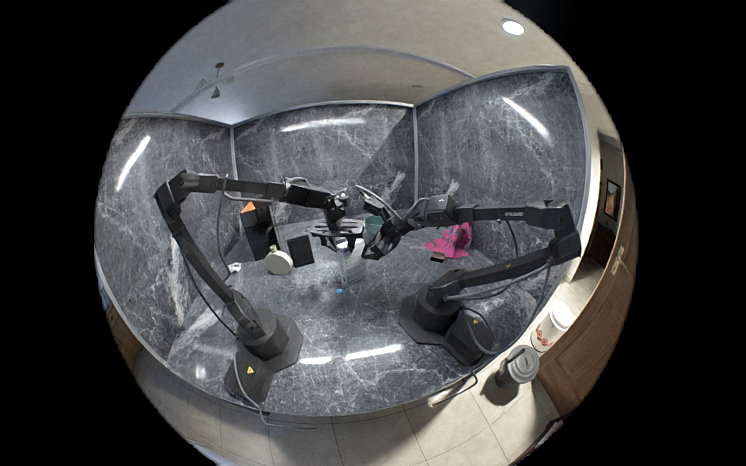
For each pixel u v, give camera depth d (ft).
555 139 0.622
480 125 1.649
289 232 3.356
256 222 2.125
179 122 0.797
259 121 2.592
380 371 0.958
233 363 0.714
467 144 2.060
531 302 1.169
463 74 1.236
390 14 1.436
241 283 1.851
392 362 1.021
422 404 1.916
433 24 1.582
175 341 0.667
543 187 1.003
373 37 2.882
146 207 0.582
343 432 1.439
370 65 5.264
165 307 0.738
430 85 7.125
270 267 2.019
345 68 5.448
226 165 2.534
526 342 2.304
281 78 5.082
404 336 1.234
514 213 0.592
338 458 0.819
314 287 1.856
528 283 1.323
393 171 3.819
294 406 0.639
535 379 1.206
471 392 1.835
